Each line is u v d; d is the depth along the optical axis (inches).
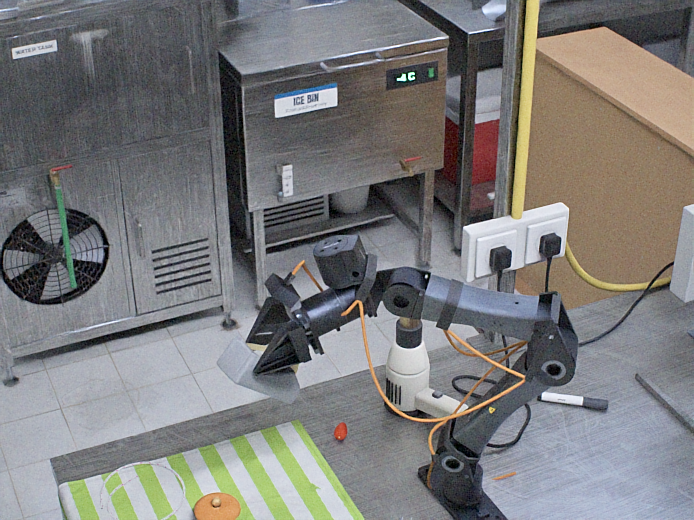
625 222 127.33
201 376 139.85
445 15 147.16
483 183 165.33
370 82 138.92
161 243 137.30
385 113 142.09
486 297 69.00
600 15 149.19
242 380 69.76
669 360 90.53
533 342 67.92
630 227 126.68
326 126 139.51
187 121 130.56
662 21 189.67
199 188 135.67
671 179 117.84
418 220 169.86
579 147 132.06
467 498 76.44
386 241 165.11
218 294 144.77
